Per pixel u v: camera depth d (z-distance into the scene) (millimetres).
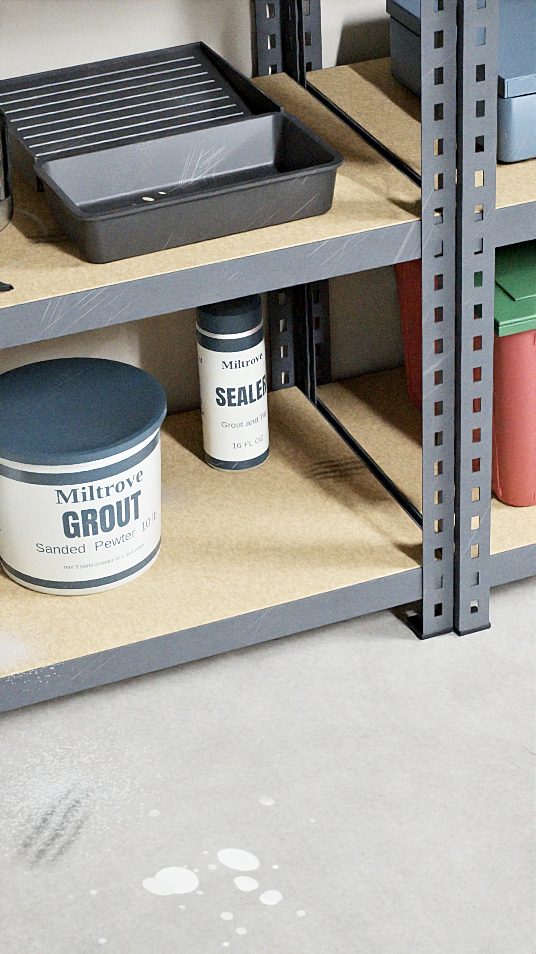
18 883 2179
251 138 2326
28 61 2485
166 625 2376
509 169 2326
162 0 2511
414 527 2523
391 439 2695
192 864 2193
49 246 2208
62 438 2349
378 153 2376
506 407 2468
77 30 2490
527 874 2160
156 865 2194
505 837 2208
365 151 2382
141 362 2736
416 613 2549
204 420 2627
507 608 2550
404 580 2452
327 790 2283
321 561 2471
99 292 2127
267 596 2416
